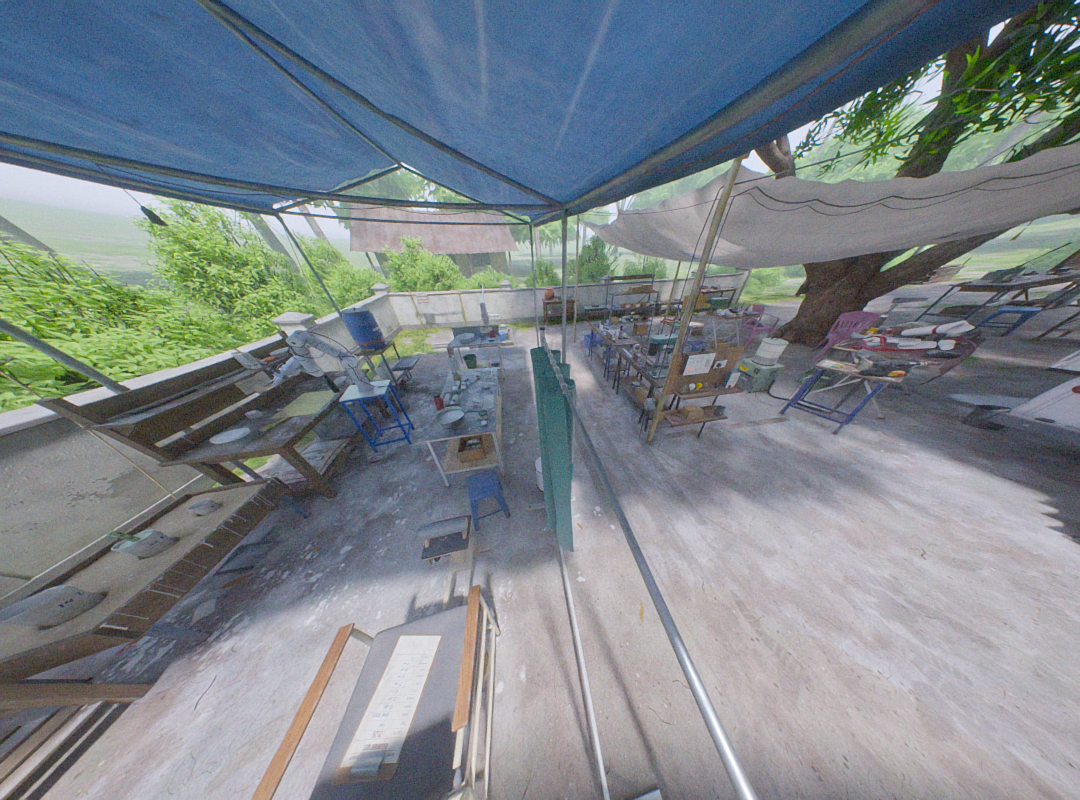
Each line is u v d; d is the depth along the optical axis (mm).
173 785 1519
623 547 2196
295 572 2157
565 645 1708
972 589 2095
